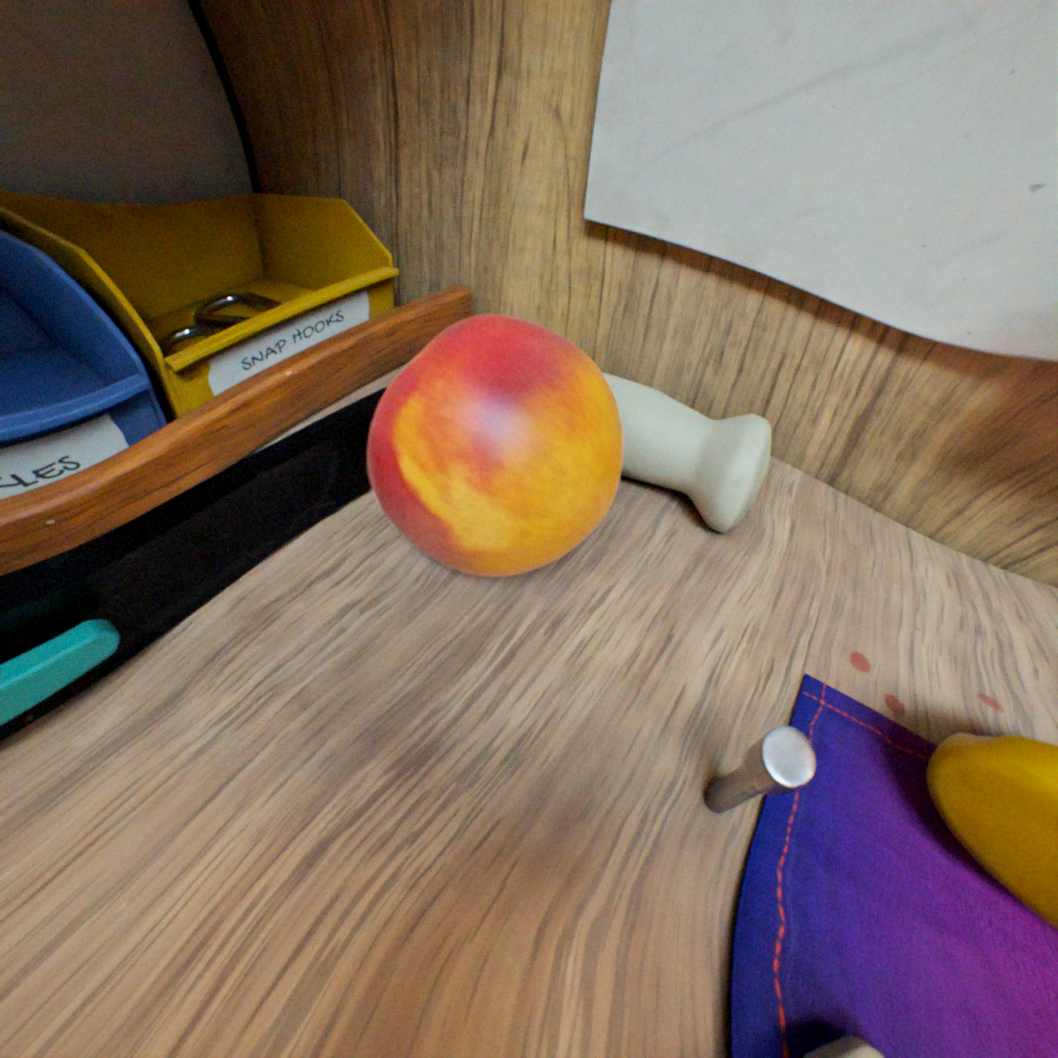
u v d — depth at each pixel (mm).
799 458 207
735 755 111
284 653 125
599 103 160
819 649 136
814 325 171
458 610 142
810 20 120
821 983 79
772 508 185
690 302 200
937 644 137
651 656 134
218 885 82
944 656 134
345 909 81
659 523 174
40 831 89
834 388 179
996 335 130
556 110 178
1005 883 84
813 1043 75
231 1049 71
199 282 302
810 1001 77
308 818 93
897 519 187
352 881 84
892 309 142
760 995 77
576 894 86
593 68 160
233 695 112
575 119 177
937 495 171
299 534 158
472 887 86
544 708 121
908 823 97
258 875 84
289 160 287
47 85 236
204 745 101
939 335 137
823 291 154
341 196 280
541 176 203
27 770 96
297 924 79
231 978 75
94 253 245
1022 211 118
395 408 113
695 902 85
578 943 80
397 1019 72
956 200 121
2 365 224
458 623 139
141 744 99
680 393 229
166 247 272
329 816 94
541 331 123
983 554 171
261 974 75
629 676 129
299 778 99
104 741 99
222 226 295
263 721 109
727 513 153
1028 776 82
